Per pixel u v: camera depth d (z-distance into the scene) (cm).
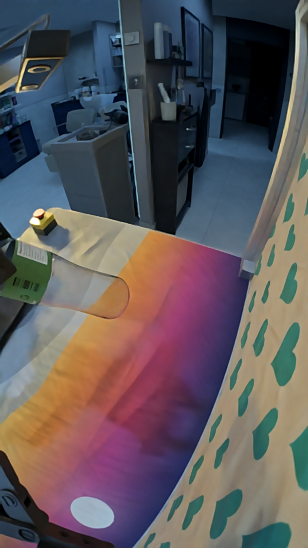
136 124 105.6
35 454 30.0
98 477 28.1
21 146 297.5
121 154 118.3
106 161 108.0
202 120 170.9
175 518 16.5
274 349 21.8
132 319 49.5
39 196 228.6
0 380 39.8
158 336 46.8
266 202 39.1
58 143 96.1
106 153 104.9
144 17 46.7
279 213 39.4
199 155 203.5
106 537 17.9
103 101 229.4
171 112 95.8
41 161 308.8
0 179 291.2
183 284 54.7
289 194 33.5
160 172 130.3
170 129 102.9
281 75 185.6
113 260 60.6
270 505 6.2
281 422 12.6
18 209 216.6
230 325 47.2
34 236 69.7
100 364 43.3
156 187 141.6
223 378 40.1
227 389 34.9
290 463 8.1
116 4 96.8
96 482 27.4
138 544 16.7
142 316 49.9
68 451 31.4
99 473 28.7
